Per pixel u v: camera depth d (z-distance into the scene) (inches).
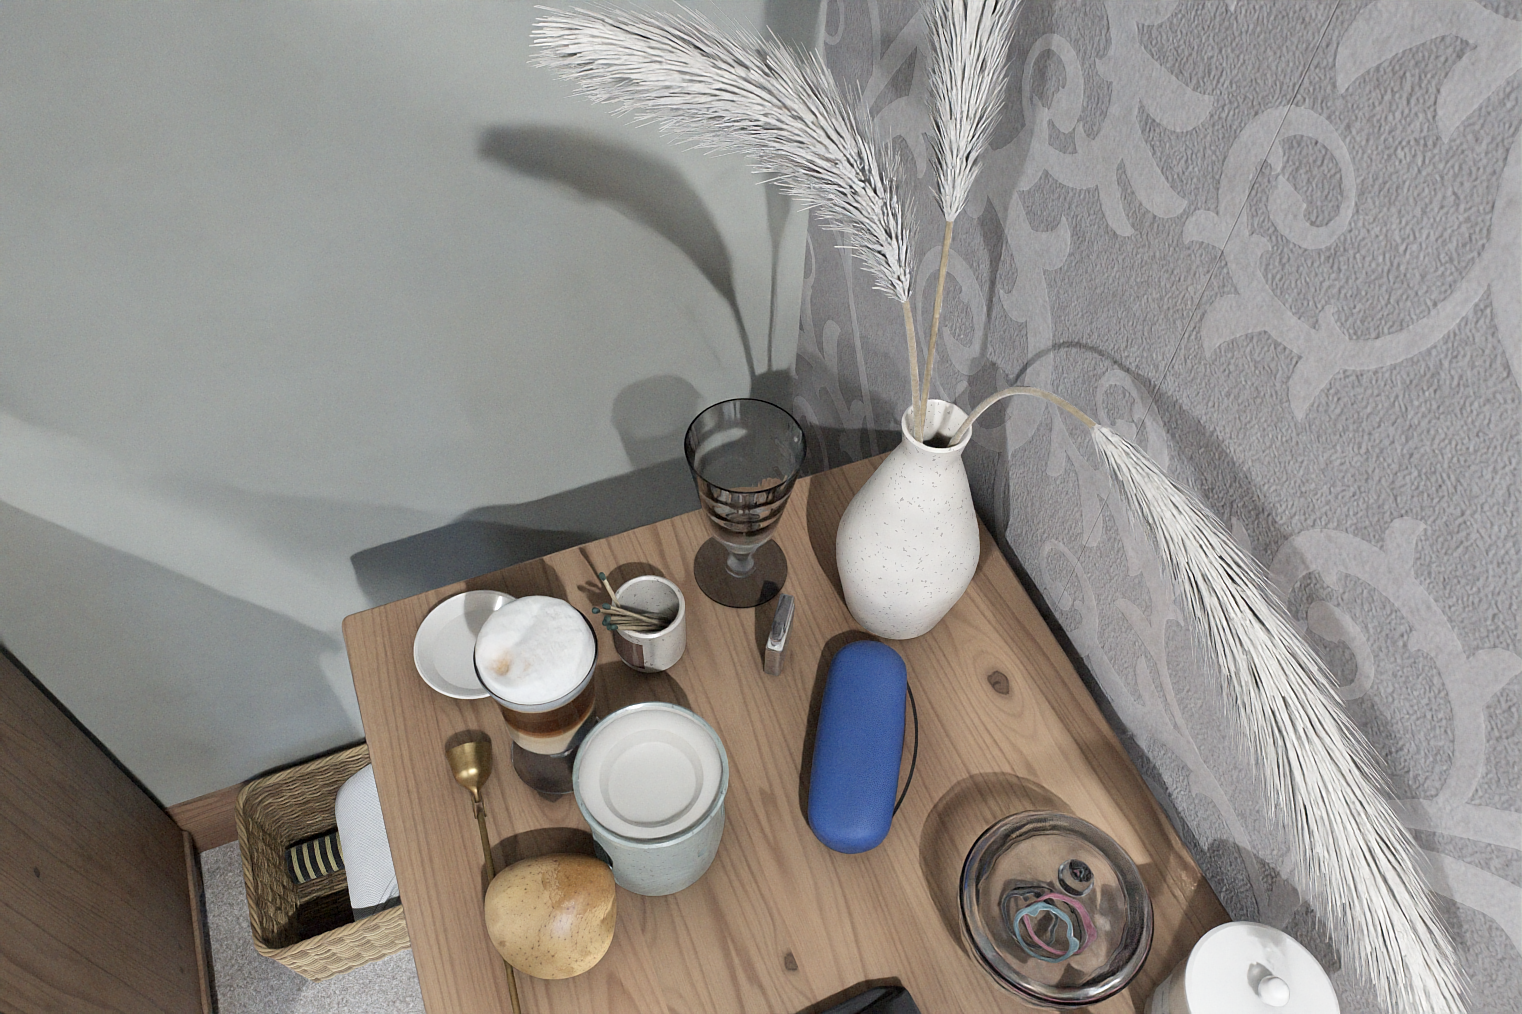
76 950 46.57
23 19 31.00
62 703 53.61
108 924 50.51
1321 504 24.33
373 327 43.54
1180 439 28.28
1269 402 24.93
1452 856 23.68
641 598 34.68
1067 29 27.84
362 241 40.43
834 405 51.32
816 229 47.25
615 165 42.03
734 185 44.90
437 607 35.00
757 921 30.32
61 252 36.52
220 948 64.59
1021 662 35.15
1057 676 34.90
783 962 29.73
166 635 52.69
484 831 31.03
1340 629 24.87
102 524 46.01
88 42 32.06
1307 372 23.62
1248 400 25.55
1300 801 20.23
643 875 28.93
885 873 31.18
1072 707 34.30
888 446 46.62
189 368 41.80
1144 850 31.77
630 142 41.50
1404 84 19.58
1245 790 29.95
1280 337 24.06
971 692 34.49
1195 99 24.41
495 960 29.54
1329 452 23.68
